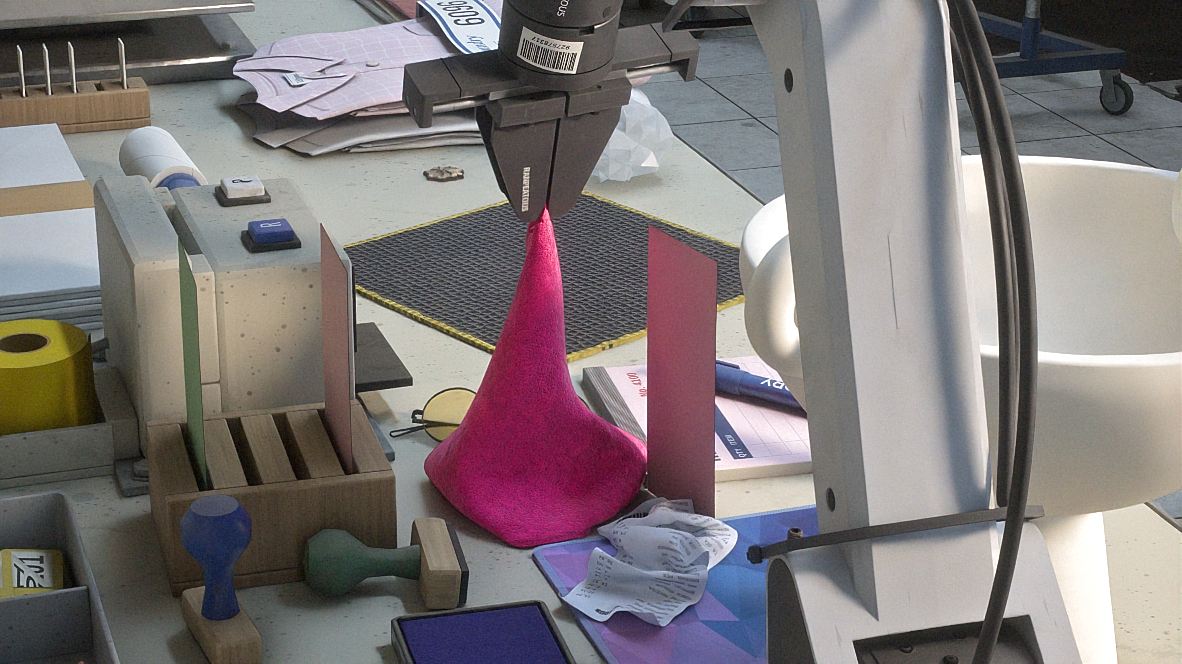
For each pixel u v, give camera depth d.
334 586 1.095
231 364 1.226
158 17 1.889
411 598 1.110
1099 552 0.999
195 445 1.138
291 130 1.803
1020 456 0.673
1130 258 1.060
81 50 1.960
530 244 1.166
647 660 1.053
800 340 0.757
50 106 1.795
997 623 0.686
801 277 0.751
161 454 1.136
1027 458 0.672
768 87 5.211
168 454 1.136
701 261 1.127
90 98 1.803
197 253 1.242
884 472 0.730
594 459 1.195
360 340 1.348
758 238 0.971
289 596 1.111
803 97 0.733
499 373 1.169
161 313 1.202
